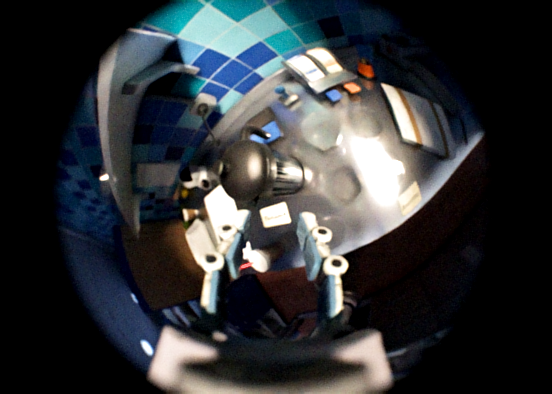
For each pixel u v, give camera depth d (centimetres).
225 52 14.4
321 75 22.1
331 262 6.5
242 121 45.5
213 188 55.8
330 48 16.1
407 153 18.5
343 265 6.2
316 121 31.9
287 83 34.4
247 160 18.9
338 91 26.1
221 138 52.1
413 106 9.8
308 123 33.1
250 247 46.7
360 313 68.2
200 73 18.6
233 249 7.6
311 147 33.5
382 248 88.2
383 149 23.1
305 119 33.4
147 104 14.2
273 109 38.3
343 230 30.6
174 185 69.7
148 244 73.3
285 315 150.2
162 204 79.8
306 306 131.4
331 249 32.3
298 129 34.8
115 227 37.5
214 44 9.1
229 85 30.2
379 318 36.9
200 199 63.1
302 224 10.9
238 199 21.6
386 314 34.8
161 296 52.5
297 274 137.2
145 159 34.5
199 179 57.1
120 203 13.6
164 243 91.7
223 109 40.6
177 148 45.4
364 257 98.6
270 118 38.8
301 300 135.2
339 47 14.0
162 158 43.4
